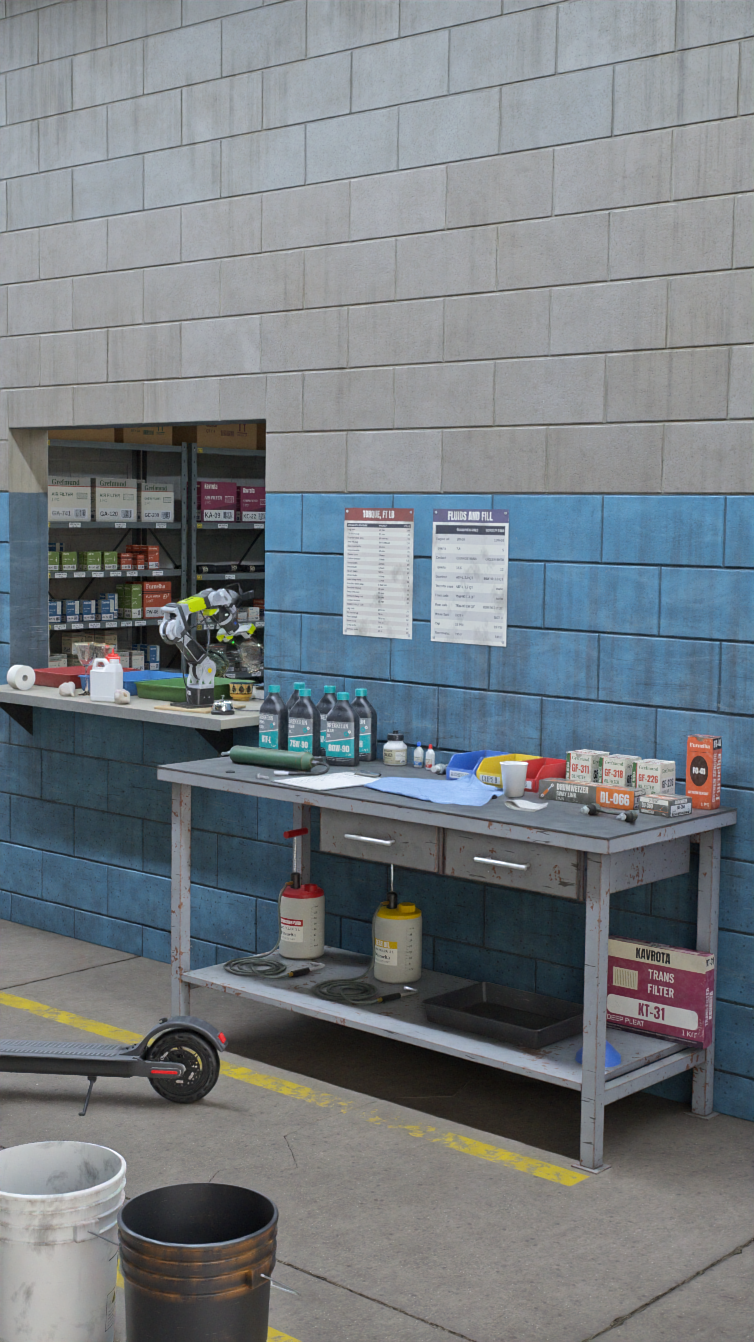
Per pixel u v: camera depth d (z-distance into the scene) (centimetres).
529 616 527.6
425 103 542.9
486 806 479.5
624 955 493.1
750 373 473.6
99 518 923.2
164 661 1016.4
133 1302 319.2
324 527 581.7
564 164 509.8
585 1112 448.5
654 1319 366.3
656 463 494.9
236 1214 339.1
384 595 565.6
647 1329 361.7
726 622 482.9
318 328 578.3
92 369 656.1
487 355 532.5
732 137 473.2
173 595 1018.0
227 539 1047.5
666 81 485.8
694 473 486.9
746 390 474.7
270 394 594.9
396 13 548.5
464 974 552.7
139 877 655.1
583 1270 389.4
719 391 480.3
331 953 577.8
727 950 488.8
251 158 594.3
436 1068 529.4
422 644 556.3
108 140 642.6
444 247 541.2
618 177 497.9
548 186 514.0
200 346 616.4
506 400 528.7
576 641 516.7
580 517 513.2
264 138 589.7
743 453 476.4
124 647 992.7
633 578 502.2
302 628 591.2
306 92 575.7
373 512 566.6
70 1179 361.8
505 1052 474.0
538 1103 499.3
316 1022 575.4
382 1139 468.8
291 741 561.7
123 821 659.4
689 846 485.9
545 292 516.8
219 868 625.5
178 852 547.1
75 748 676.0
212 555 1039.2
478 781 516.0
